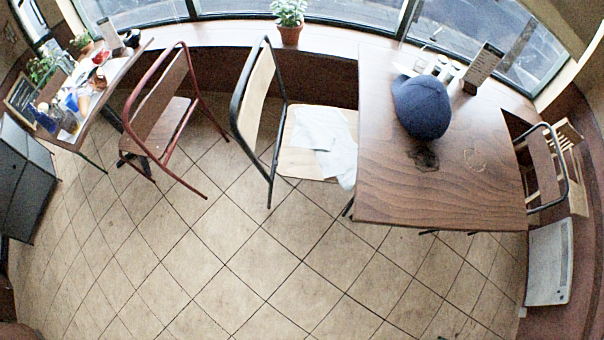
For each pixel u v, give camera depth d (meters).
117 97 1.632
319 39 0.952
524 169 1.125
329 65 1.146
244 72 0.550
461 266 1.084
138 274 1.023
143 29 1.088
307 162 0.868
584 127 0.521
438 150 0.573
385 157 0.558
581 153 0.560
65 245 1.008
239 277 1.075
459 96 0.680
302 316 0.994
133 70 1.340
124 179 1.285
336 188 1.304
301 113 0.946
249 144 0.620
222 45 0.932
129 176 1.296
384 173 0.538
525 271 0.935
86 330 0.742
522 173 1.177
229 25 1.017
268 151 1.398
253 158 0.648
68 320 0.723
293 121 0.948
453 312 0.953
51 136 0.580
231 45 0.929
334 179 0.840
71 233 1.062
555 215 0.780
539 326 0.521
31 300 0.627
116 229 1.129
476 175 0.541
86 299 0.865
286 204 1.257
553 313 0.453
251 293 1.040
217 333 0.924
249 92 0.613
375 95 0.649
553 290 0.534
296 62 1.169
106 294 0.923
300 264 1.117
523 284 0.901
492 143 0.596
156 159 0.777
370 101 0.637
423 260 1.118
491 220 0.480
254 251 1.140
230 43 0.936
